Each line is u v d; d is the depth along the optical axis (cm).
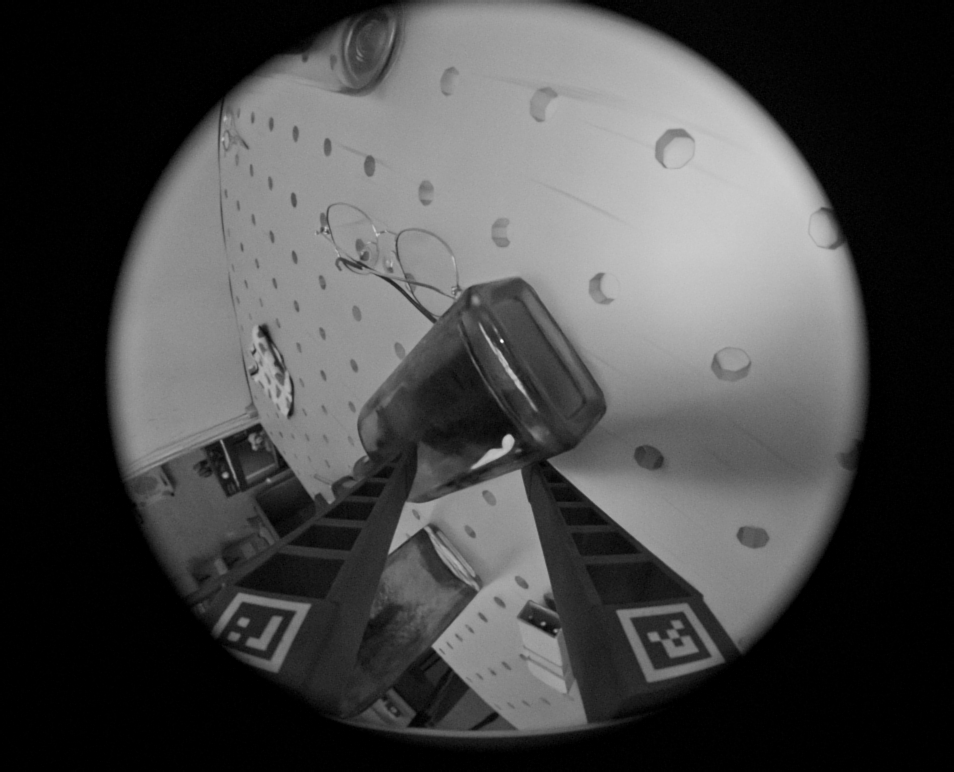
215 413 56.9
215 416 57.1
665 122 9.4
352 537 9.7
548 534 11.4
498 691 35.0
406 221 18.2
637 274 11.7
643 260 11.4
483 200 14.7
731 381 10.9
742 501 11.7
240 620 5.8
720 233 9.6
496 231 15.2
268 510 277.4
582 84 10.4
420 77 14.3
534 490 14.2
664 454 13.3
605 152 10.9
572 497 12.6
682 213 10.1
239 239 37.6
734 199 9.0
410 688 234.9
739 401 10.8
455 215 15.9
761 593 12.1
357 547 8.7
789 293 8.9
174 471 186.6
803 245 8.2
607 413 14.4
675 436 12.7
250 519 248.9
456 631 35.2
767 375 10.0
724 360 11.8
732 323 10.3
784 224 8.4
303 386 38.4
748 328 10.0
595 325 13.4
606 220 11.7
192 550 236.0
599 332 13.4
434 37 13.0
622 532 9.9
